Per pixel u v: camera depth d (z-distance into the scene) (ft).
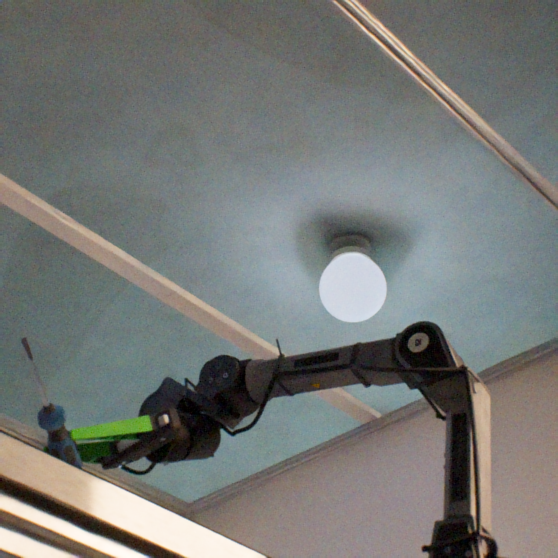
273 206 9.001
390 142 8.487
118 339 10.320
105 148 8.480
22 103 8.125
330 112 8.245
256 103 8.166
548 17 7.625
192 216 9.073
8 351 10.431
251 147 8.500
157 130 8.350
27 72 7.907
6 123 8.270
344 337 10.360
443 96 5.259
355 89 8.081
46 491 2.447
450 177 8.785
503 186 8.873
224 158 8.583
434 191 8.902
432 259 9.536
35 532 2.457
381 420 7.472
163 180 8.753
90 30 7.638
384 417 7.451
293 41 7.741
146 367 10.667
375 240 9.337
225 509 8.150
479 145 8.528
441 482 6.990
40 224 5.982
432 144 8.511
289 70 7.936
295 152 8.549
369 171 8.719
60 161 8.576
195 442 4.849
